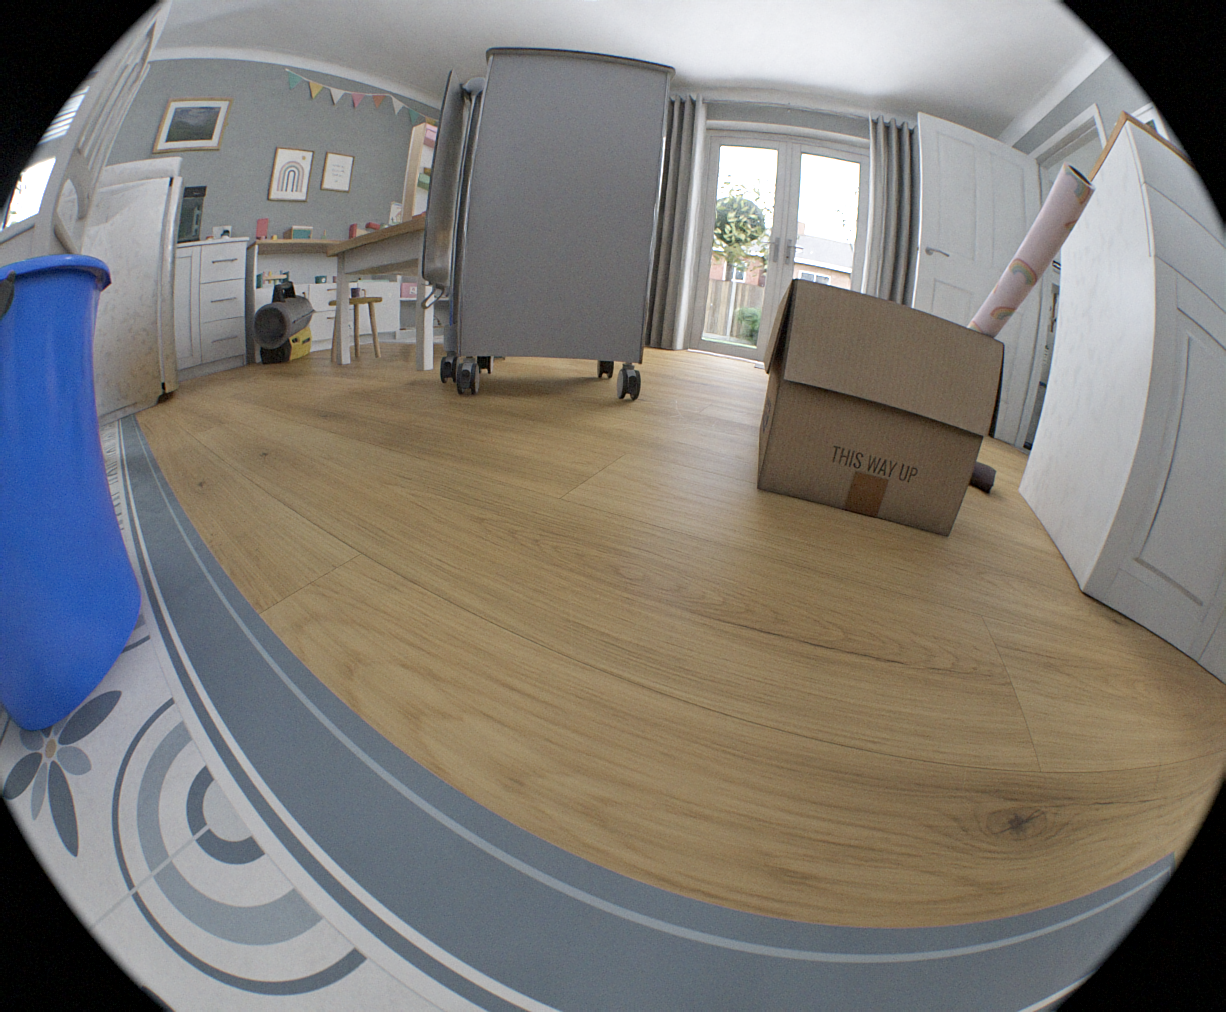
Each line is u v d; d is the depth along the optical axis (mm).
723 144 2526
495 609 270
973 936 53
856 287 2592
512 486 456
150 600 185
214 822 85
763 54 1507
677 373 1620
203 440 530
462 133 808
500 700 202
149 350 747
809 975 69
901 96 1388
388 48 1356
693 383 1390
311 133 1591
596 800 155
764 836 137
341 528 336
